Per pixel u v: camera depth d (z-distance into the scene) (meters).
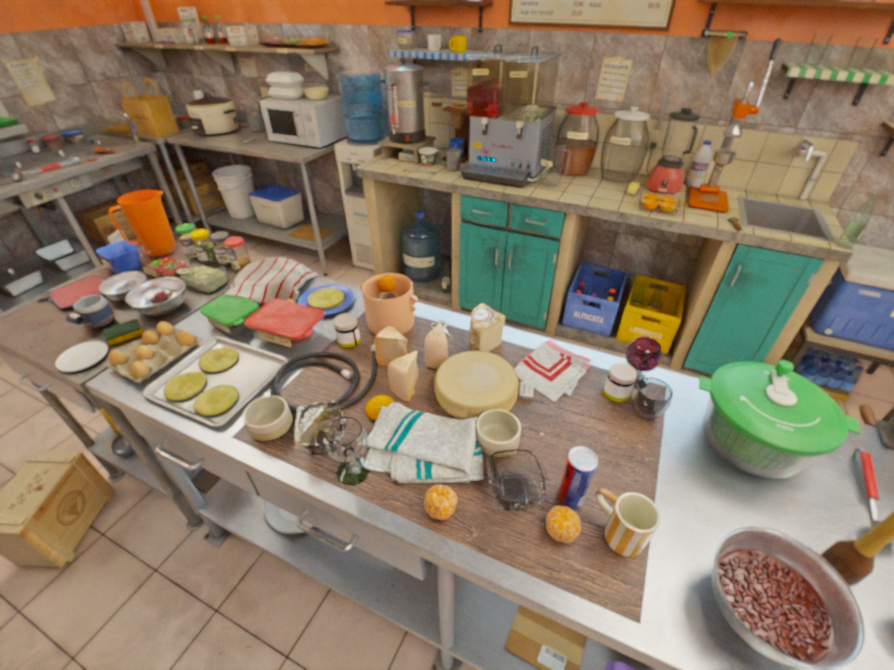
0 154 2.905
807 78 2.003
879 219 2.187
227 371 1.234
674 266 2.780
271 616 1.545
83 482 1.763
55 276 2.976
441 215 3.305
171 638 1.487
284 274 1.505
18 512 1.545
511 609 1.368
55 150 2.922
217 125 3.184
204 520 1.679
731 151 2.078
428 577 1.445
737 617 0.662
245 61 3.247
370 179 2.689
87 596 1.587
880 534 0.712
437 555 0.835
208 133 3.205
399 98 2.479
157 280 1.529
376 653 1.459
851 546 0.761
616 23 2.177
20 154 3.000
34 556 1.602
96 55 3.261
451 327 1.393
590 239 2.916
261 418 1.088
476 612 1.362
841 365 2.267
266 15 2.965
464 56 2.402
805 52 1.955
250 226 3.527
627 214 2.125
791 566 0.771
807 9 1.872
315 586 1.626
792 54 1.978
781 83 2.054
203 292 1.593
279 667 1.426
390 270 3.185
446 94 2.766
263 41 2.840
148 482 1.697
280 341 1.287
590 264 2.885
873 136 2.017
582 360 1.234
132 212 1.673
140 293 1.501
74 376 1.248
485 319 1.258
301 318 1.309
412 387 1.154
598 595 0.777
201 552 1.721
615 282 2.882
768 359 2.272
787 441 0.854
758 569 0.769
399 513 0.901
